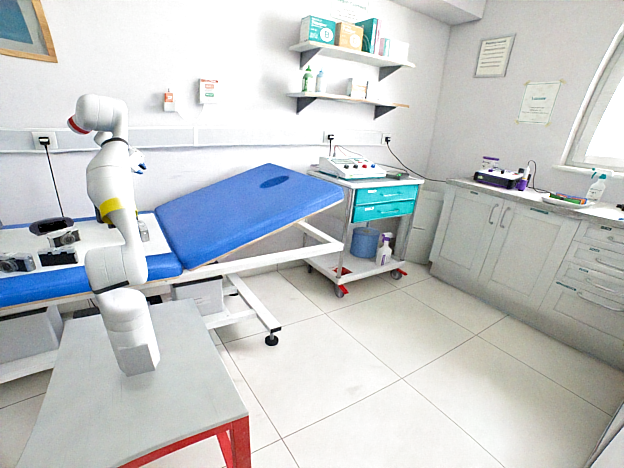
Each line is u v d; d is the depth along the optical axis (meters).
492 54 1.986
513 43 1.870
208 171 1.719
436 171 2.593
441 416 1.114
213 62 1.494
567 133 1.722
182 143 1.542
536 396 1.214
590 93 1.640
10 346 1.045
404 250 2.121
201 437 0.525
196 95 1.521
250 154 1.808
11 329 1.025
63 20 1.136
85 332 0.720
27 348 1.077
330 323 1.689
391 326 1.682
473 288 2.007
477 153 2.248
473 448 0.995
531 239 1.595
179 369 0.643
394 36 1.979
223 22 1.434
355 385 1.264
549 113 1.780
